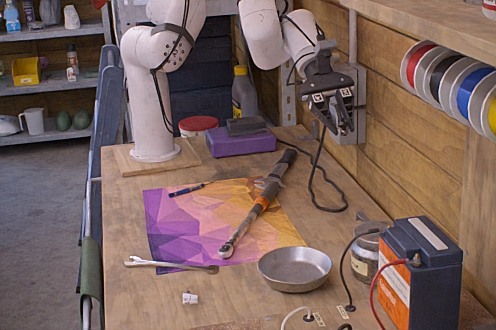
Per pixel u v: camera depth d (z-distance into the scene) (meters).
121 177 1.626
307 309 0.980
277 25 1.377
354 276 1.155
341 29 1.538
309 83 1.349
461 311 1.009
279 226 1.341
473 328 0.967
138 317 1.075
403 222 0.966
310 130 1.888
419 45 0.840
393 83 1.294
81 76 4.518
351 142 1.460
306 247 1.184
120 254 1.270
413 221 0.962
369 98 1.419
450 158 1.097
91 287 1.248
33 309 2.750
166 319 1.066
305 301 1.092
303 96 1.347
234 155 1.724
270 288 1.134
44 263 3.100
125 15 1.760
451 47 0.609
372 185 1.459
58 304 2.775
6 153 4.523
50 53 4.722
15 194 3.867
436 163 1.150
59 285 2.914
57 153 4.471
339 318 0.984
